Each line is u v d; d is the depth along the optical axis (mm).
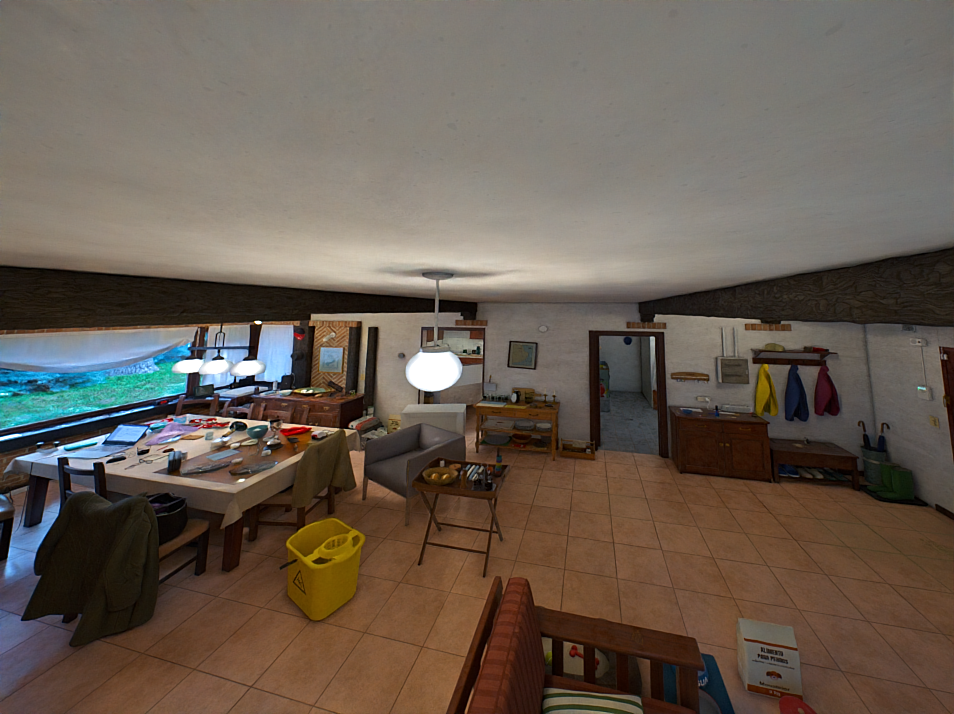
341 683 1605
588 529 2748
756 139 231
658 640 1374
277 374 5453
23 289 961
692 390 4129
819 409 3713
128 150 253
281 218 440
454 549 2509
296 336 5222
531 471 3735
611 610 2006
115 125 218
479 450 4287
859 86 176
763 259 757
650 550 2511
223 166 280
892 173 286
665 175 293
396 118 209
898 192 331
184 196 356
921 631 1885
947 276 595
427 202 371
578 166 276
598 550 2508
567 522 2838
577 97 187
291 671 1657
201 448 2964
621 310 4416
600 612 1992
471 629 1881
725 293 1562
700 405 4092
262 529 2724
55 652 1741
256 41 149
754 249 637
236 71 168
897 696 1565
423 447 3455
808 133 223
